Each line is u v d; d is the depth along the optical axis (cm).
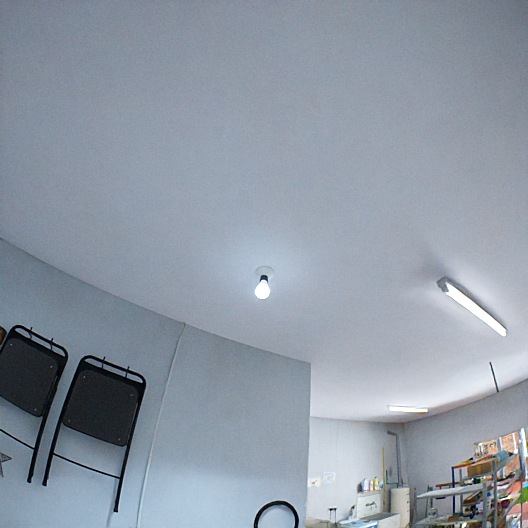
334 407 358.0
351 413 397.8
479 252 105.2
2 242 127.5
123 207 104.5
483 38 41.6
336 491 346.8
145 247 123.0
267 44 57.1
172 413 138.0
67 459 85.3
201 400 152.5
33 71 54.8
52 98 65.1
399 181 85.3
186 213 105.3
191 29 53.7
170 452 122.5
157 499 100.3
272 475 140.8
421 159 77.6
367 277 125.9
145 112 73.2
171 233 114.5
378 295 136.3
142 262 132.1
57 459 84.6
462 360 209.4
